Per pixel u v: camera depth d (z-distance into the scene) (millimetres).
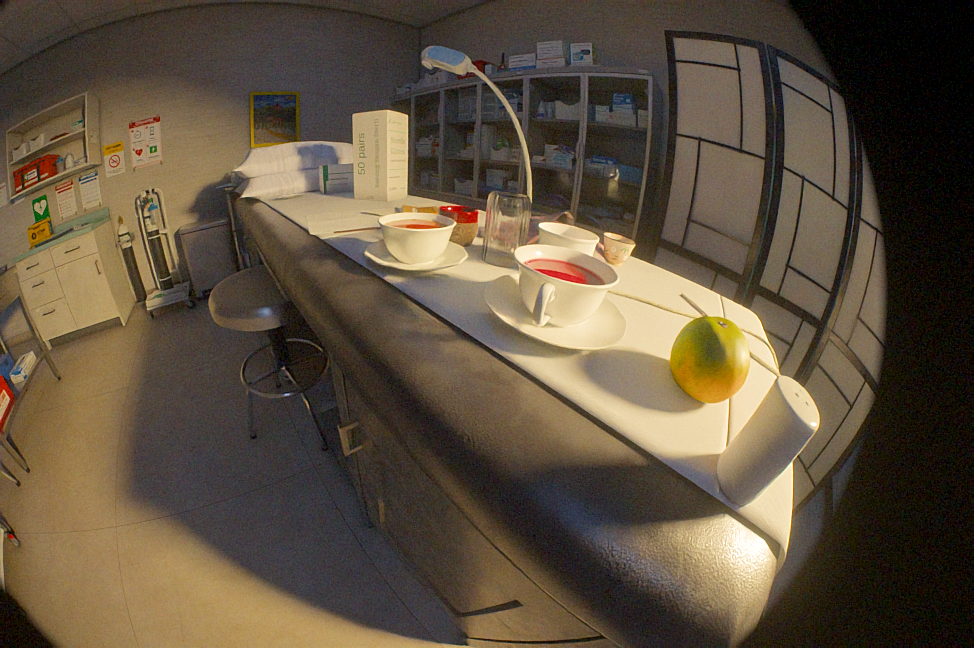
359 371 255
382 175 874
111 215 1662
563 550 98
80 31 657
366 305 304
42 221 1134
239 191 1348
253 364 1459
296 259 450
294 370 1437
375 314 288
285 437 1057
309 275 394
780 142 222
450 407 187
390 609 493
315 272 393
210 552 567
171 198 1964
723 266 547
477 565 247
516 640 185
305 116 2353
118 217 1711
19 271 922
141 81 1354
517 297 289
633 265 425
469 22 1972
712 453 98
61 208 1302
